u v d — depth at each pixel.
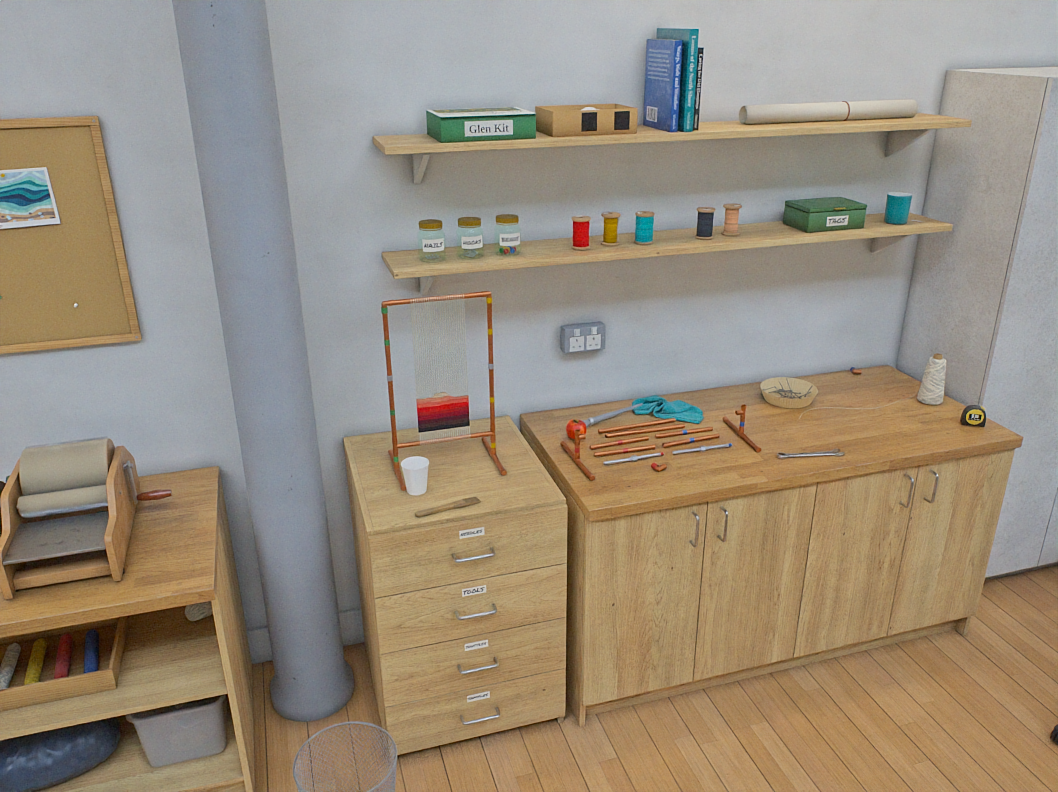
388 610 2.434
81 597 2.147
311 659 2.767
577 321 2.965
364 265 2.676
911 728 2.789
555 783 2.595
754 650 2.875
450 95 2.562
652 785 2.587
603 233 2.736
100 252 2.430
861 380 3.290
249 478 2.533
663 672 2.788
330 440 2.861
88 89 2.284
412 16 2.451
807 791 2.564
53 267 2.409
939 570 2.998
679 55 2.498
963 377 3.121
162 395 2.642
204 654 2.480
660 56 2.576
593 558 2.530
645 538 2.559
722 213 2.975
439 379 2.894
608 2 2.596
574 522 2.580
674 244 2.744
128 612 2.137
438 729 2.651
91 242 2.413
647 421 2.967
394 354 2.814
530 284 2.863
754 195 2.985
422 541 2.382
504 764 2.662
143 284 2.507
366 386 2.827
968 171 2.982
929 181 3.161
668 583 2.652
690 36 2.474
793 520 2.708
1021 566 3.451
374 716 2.847
